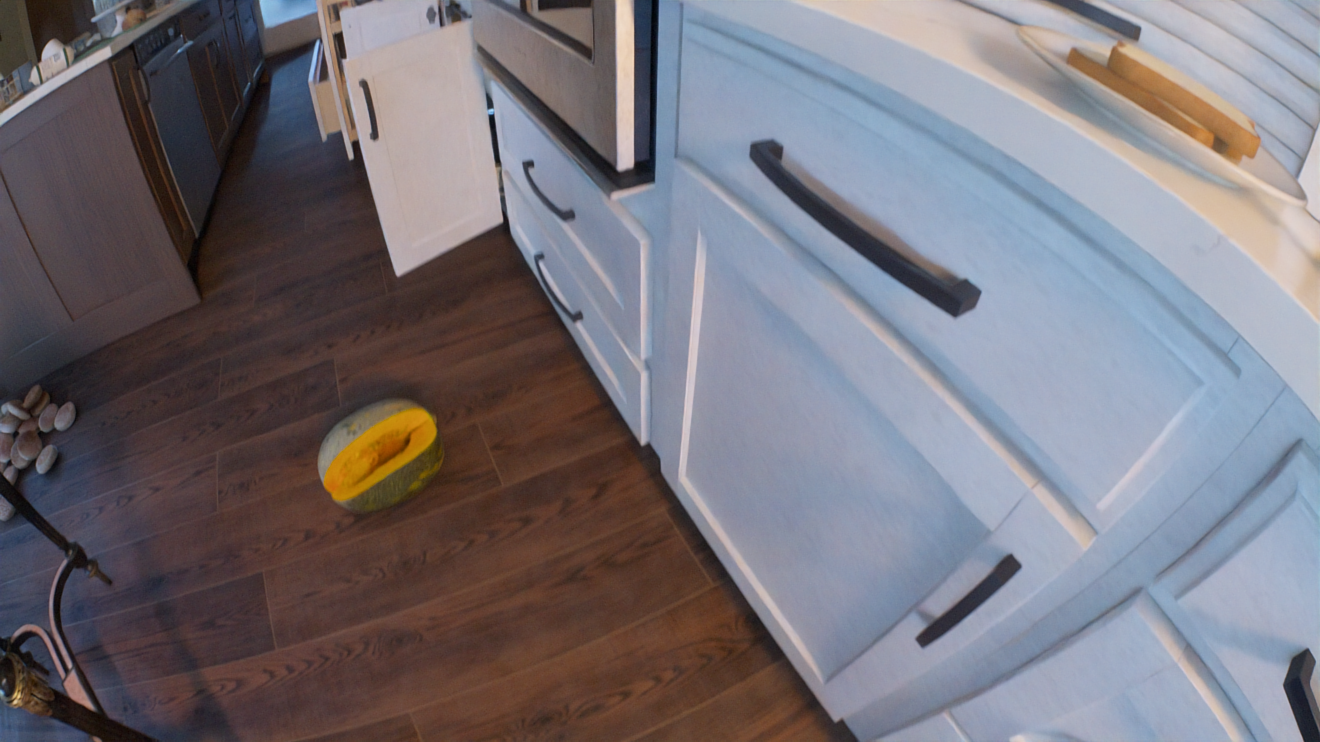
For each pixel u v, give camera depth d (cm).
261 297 150.2
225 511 97.4
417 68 113.1
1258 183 14.2
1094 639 25.7
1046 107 21.0
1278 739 10.4
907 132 31.7
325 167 212.9
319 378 127.7
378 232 174.7
